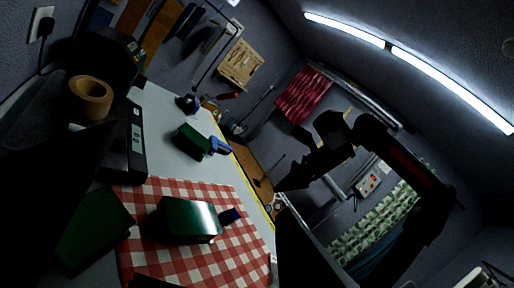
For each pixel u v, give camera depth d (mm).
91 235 157
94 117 282
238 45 2720
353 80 2630
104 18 3234
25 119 151
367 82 2237
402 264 256
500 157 669
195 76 2740
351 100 2655
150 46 652
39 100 189
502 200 763
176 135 544
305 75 3106
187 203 344
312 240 75
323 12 1626
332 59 2633
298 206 2824
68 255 118
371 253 1804
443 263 1241
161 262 247
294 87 3180
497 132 616
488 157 805
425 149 1767
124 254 207
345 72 2642
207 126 839
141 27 1797
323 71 2842
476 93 655
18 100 174
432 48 797
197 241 331
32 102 174
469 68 606
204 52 2161
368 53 1622
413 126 1893
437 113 1229
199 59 2579
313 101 2893
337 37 1891
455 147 1231
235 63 2886
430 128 1517
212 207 390
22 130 140
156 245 265
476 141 878
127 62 417
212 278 290
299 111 2951
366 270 1759
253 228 507
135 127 392
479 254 841
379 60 1544
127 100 430
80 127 232
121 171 276
